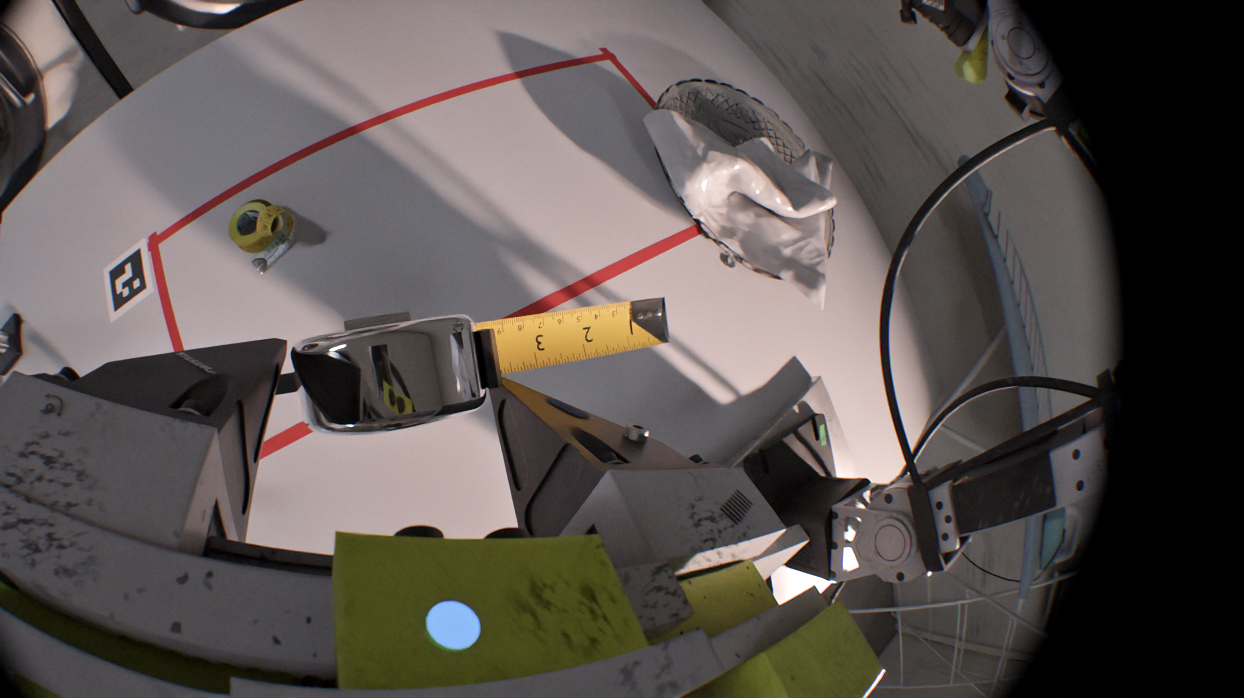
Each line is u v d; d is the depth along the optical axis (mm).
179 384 56
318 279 332
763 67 518
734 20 923
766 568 85
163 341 294
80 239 287
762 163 419
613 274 379
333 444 309
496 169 381
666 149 361
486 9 432
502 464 330
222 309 311
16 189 314
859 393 416
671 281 389
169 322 298
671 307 384
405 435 321
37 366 249
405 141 372
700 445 362
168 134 329
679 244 400
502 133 391
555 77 421
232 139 342
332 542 293
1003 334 444
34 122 268
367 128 368
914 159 667
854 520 267
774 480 341
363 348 89
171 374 59
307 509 294
